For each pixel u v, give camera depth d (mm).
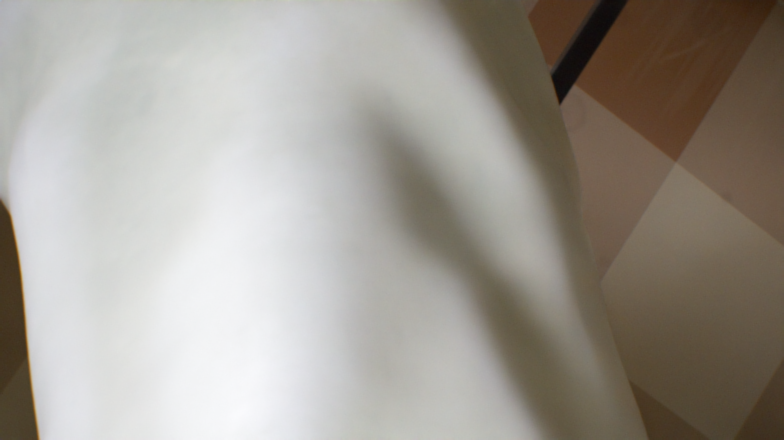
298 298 123
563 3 325
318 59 153
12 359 296
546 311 134
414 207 137
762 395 331
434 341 123
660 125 329
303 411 115
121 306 136
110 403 128
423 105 151
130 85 157
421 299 126
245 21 157
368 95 150
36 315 144
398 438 115
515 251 138
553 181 149
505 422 118
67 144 154
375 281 126
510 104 155
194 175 144
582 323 135
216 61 155
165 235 140
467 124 150
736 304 331
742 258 332
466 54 158
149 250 140
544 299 135
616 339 324
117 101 156
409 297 126
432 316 125
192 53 157
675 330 327
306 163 137
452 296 128
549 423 121
